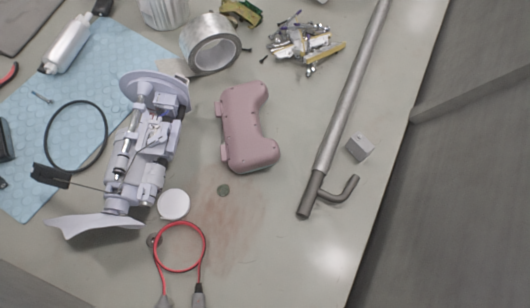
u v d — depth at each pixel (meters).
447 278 0.425
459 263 0.422
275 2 0.777
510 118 0.471
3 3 0.753
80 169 0.601
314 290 0.544
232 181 0.610
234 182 0.610
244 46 0.727
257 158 0.572
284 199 0.600
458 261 0.425
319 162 0.601
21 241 0.562
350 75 0.678
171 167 0.618
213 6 0.768
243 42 0.731
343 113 0.638
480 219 0.429
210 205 0.592
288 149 0.637
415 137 0.643
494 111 0.503
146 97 0.559
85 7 0.759
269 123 0.657
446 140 0.562
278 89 0.687
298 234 0.577
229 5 0.740
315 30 0.718
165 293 0.537
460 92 0.566
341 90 0.689
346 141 0.646
